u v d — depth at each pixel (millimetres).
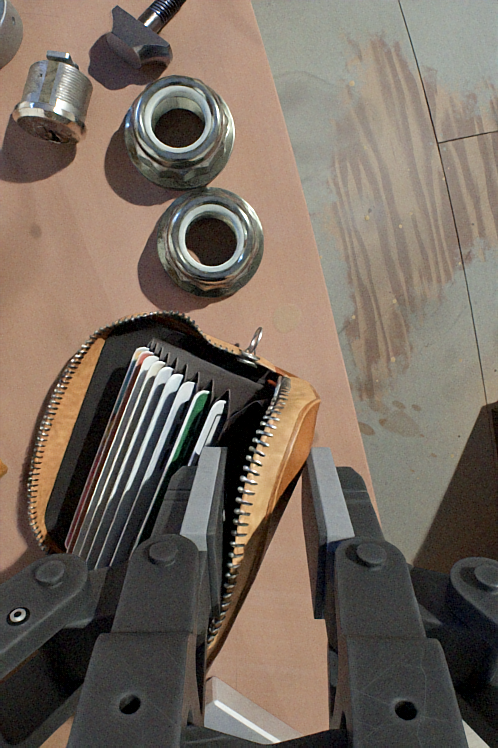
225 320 176
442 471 1189
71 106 139
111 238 167
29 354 172
